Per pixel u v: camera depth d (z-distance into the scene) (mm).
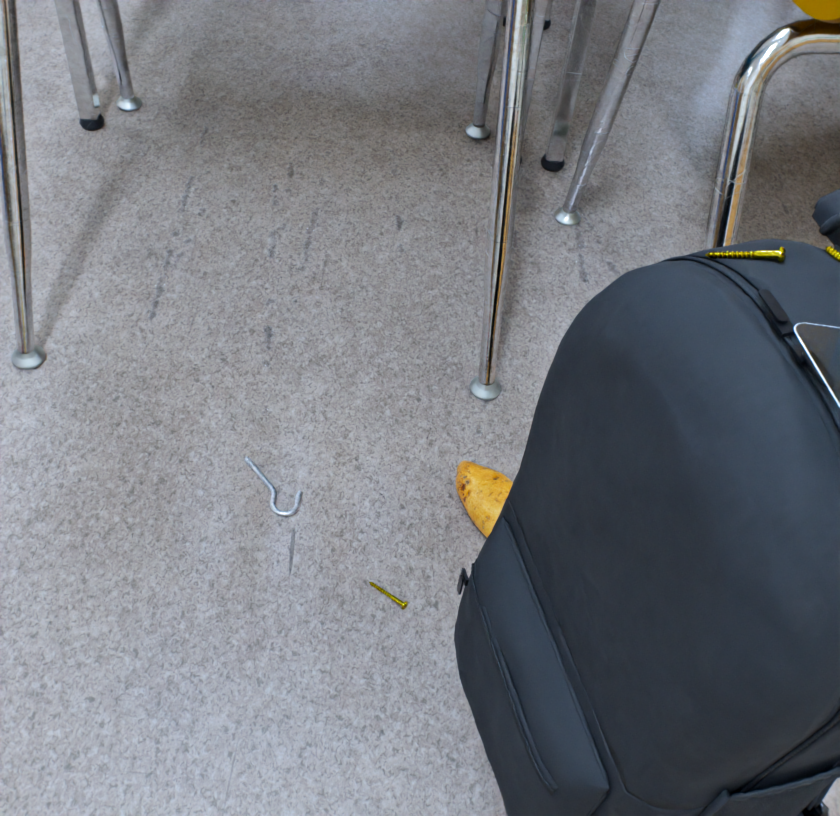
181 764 730
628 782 546
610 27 1526
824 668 418
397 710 771
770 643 420
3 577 820
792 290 465
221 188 1186
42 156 1199
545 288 1113
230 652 792
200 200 1167
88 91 1201
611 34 1512
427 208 1192
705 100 1406
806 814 663
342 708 768
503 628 642
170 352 1002
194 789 719
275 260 1108
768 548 415
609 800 574
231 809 712
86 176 1180
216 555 850
